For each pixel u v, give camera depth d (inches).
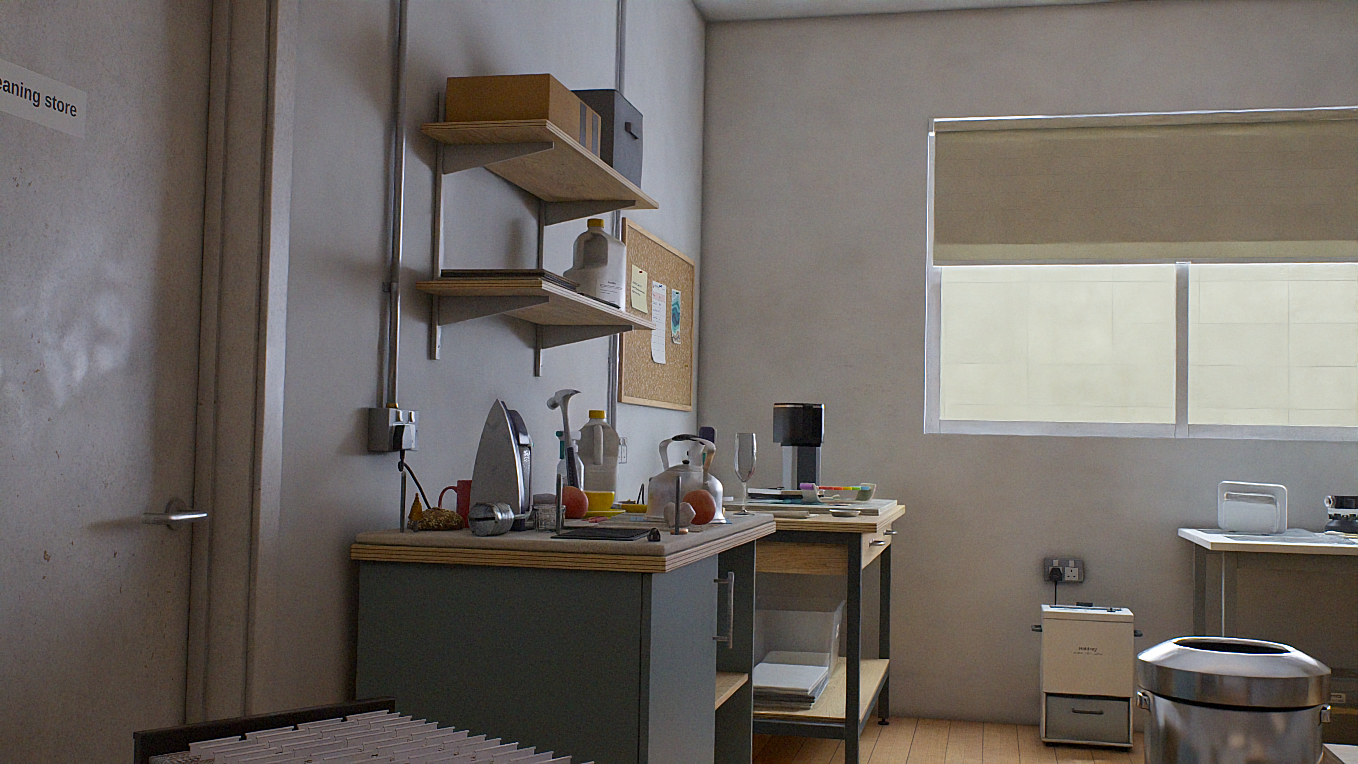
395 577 103.29
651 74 196.00
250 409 91.04
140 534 85.58
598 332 146.54
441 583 102.45
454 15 124.48
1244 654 120.80
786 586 224.36
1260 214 211.78
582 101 126.06
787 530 166.36
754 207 228.79
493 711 101.03
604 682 99.26
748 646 146.20
